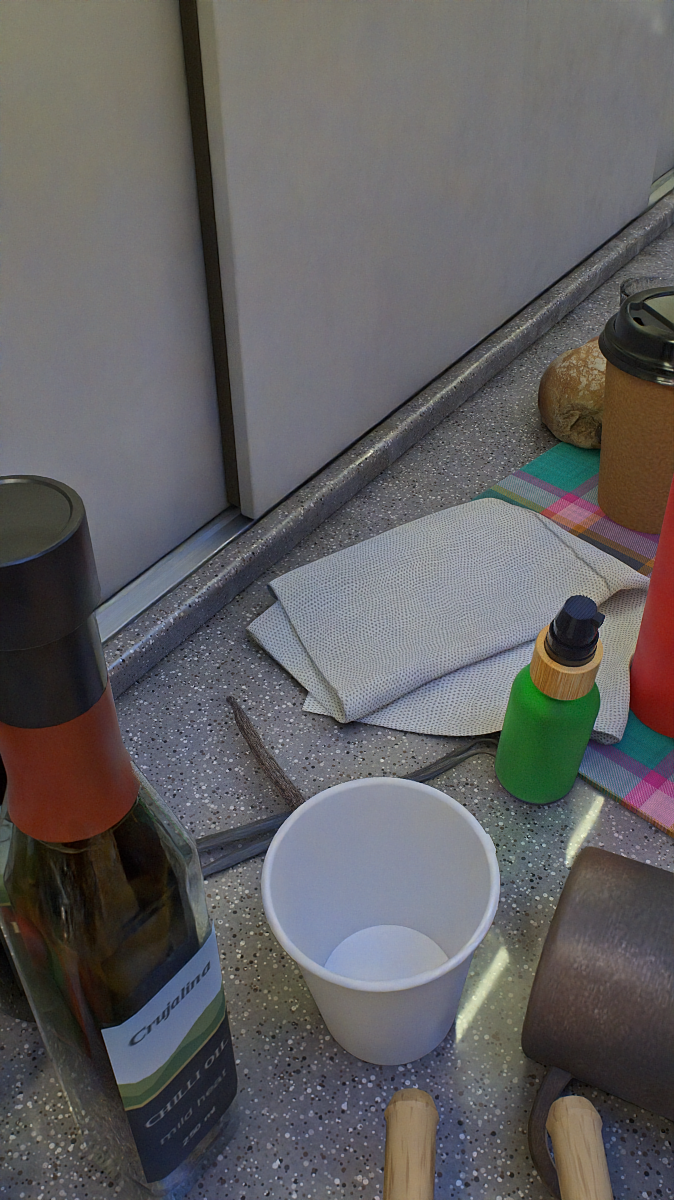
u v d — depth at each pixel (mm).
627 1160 379
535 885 468
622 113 887
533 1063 407
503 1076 403
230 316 561
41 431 499
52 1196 373
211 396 597
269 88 513
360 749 531
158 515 595
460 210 715
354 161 593
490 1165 379
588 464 720
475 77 670
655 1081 352
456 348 784
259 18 491
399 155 629
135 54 467
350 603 589
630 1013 351
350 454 699
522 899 463
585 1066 364
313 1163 380
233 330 565
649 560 638
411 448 745
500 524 635
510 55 697
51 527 215
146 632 568
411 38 597
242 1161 381
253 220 539
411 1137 322
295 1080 403
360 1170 378
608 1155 381
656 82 926
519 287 839
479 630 571
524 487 700
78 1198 373
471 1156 381
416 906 428
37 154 442
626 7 820
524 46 708
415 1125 325
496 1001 427
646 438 615
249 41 491
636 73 882
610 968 356
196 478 613
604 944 359
